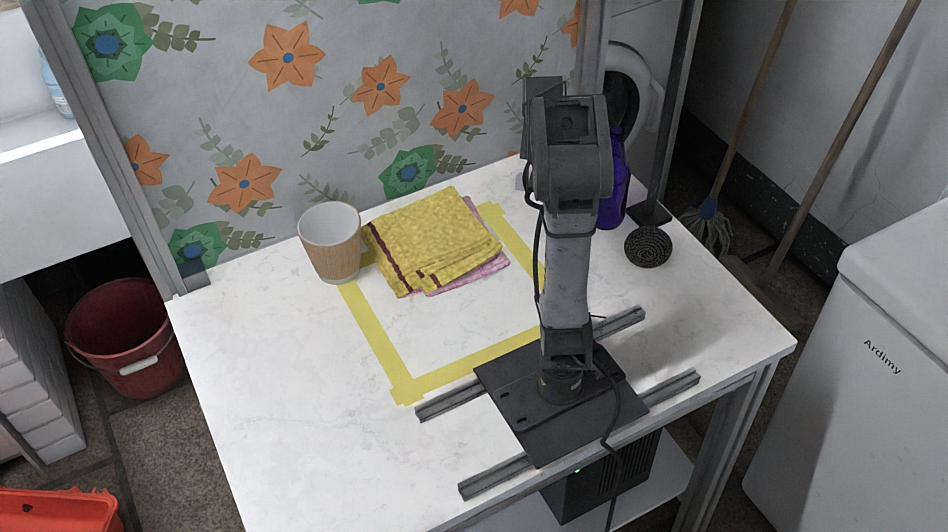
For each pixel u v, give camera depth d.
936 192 1.913
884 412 1.373
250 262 1.410
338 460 1.156
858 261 1.292
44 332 2.131
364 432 1.184
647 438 1.555
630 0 1.980
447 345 1.284
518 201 1.496
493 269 1.377
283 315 1.331
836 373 1.444
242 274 1.392
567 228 0.966
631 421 1.161
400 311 1.331
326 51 1.229
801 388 1.551
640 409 1.170
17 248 1.535
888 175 2.018
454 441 1.172
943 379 1.230
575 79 1.515
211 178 1.282
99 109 1.077
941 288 1.245
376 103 1.339
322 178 1.390
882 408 1.373
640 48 2.116
